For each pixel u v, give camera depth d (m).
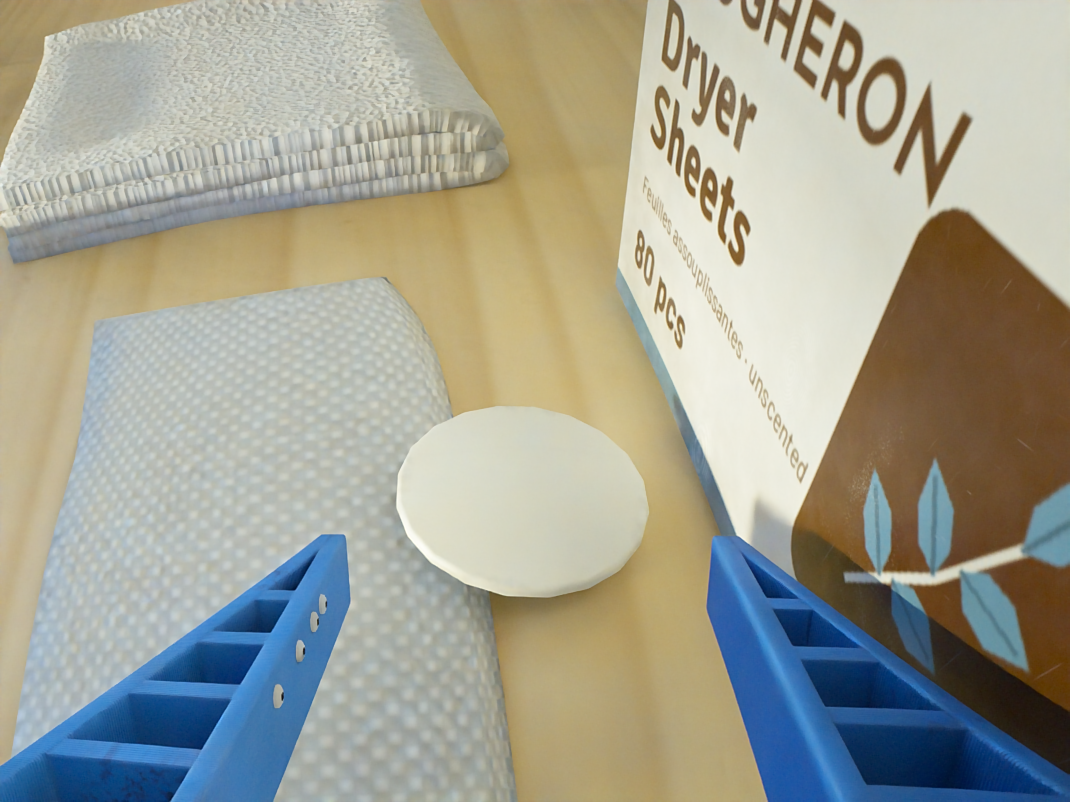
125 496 0.197
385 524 0.178
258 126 0.247
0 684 0.178
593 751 0.142
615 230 0.223
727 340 0.147
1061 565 0.074
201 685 0.107
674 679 0.146
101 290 0.253
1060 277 0.071
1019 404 0.077
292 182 0.251
